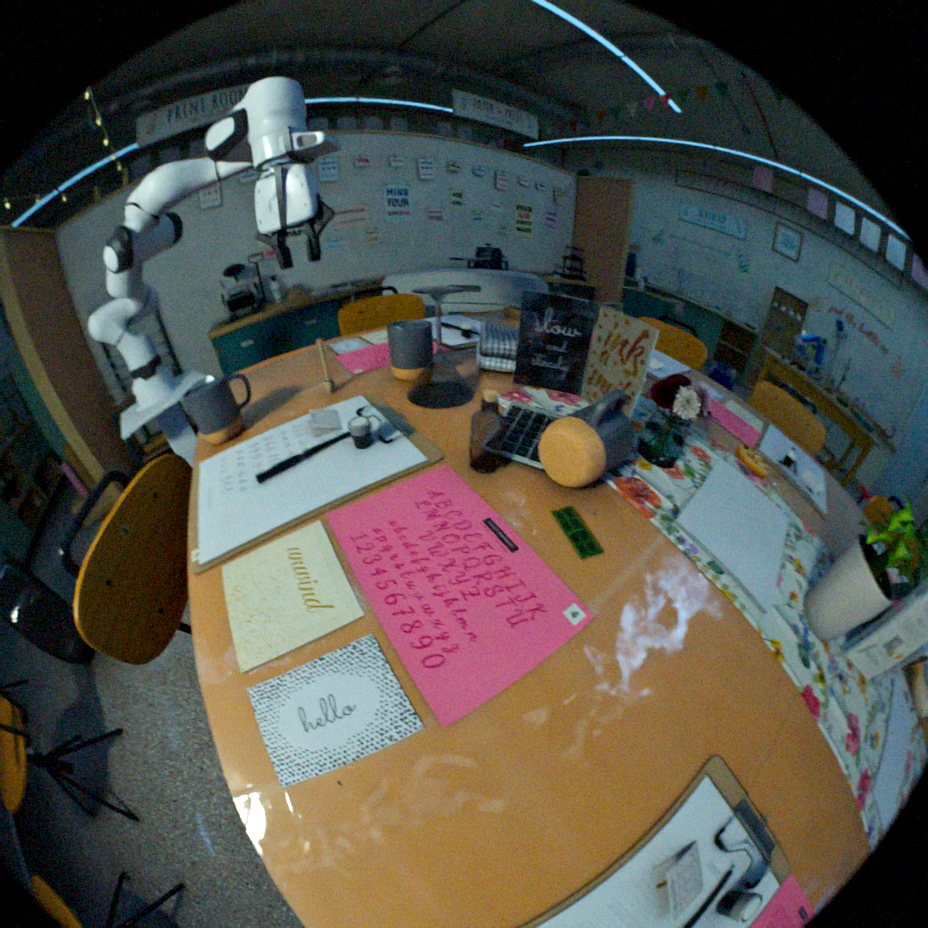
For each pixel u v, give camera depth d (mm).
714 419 491
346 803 154
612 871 96
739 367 2959
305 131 173
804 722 114
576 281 2453
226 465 403
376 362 631
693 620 227
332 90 1037
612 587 262
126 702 714
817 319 1308
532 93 1022
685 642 215
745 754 126
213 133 120
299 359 706
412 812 151
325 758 175
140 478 369
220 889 319
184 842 409
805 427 574
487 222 2101
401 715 200
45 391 710
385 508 337
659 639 222
